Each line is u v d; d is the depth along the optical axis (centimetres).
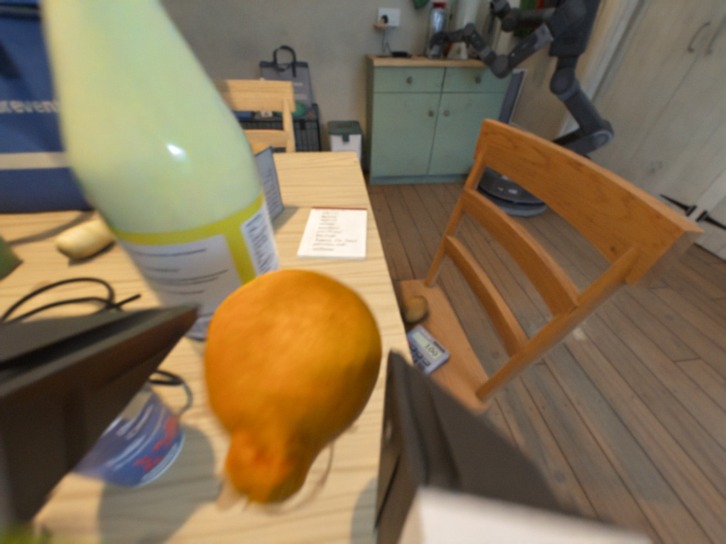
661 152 194.6
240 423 8.4
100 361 6.8
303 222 50.9
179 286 18.9
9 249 39.3
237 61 196.4
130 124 13.4
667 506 80.7
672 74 185.6
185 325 10.0
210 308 20.6
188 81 14.5
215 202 16.6
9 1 51.0
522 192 184.1
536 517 5.1
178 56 14.1
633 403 102.7
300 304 9.3
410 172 224.9
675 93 184.7
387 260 160.9
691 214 180.2
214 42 188.4
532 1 286.2
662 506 80.7
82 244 39.8
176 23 180.1
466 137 212.0
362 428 25.4
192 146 14.8
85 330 7.4
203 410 26.2
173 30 14.2
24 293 36.6
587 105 156.5
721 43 161.9
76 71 12.5
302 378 8.4
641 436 94.4
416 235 180.5
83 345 7.3
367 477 22.7
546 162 46.8
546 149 46.5
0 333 6.5
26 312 33.5
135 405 17.0
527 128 323.0
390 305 36.5
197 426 25.2
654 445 92.4
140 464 20.0
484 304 58.7
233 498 21.5
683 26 178.4
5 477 5.3
